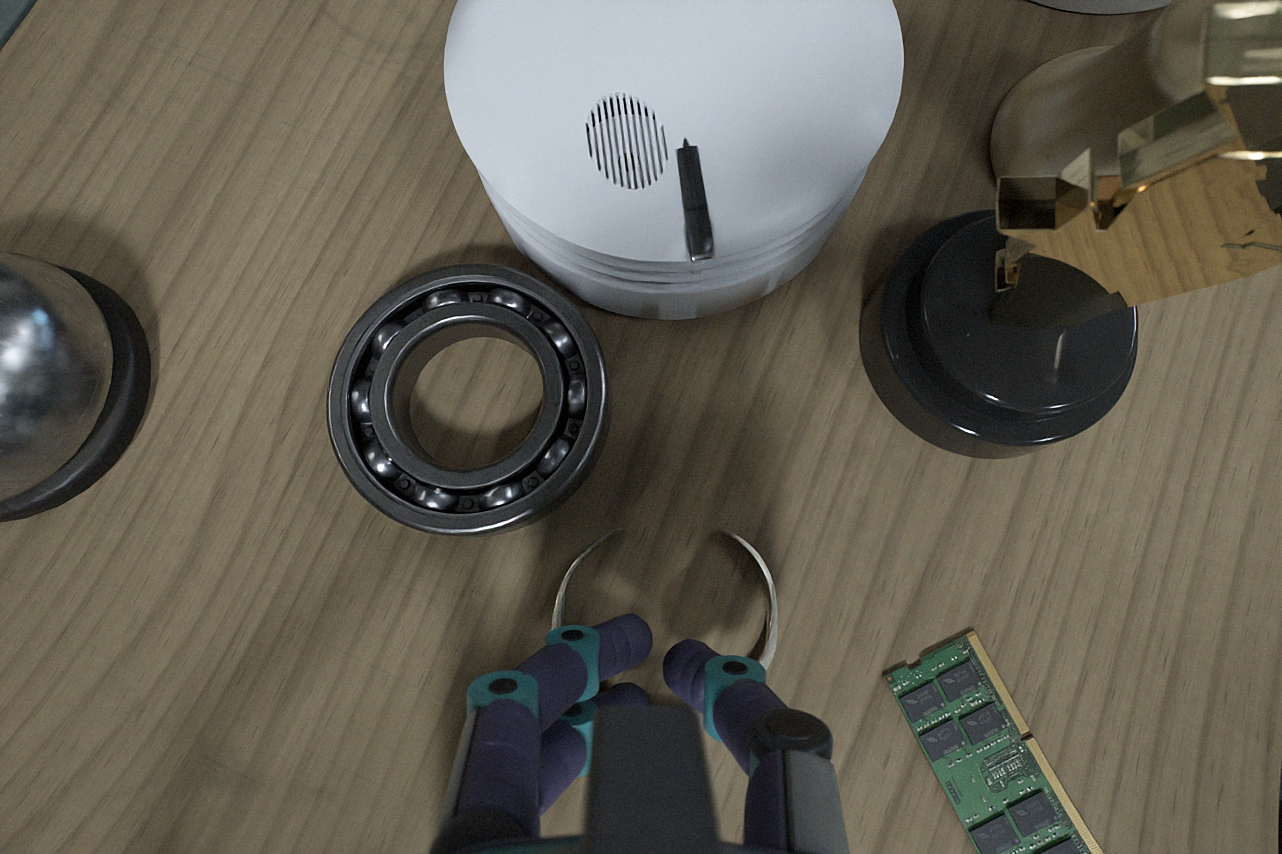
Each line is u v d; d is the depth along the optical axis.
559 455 0.212
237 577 0.224
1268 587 0.212
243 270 0.248
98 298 0.234
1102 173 0.218
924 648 0.212
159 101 0.264
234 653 0.219
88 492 0.232
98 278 0.249
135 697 0.218
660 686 0.212
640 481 0.226
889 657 0.212
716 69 0.195
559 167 0.190
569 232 0.186
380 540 0.225
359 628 0.220
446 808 0.118
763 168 0.188
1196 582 0.213
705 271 0.199
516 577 0.221
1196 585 0.213
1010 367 0.196
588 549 0.217
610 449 0.229
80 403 0.213
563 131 0.192
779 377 0.232
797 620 0.215
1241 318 0.230
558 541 0.223
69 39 0.271
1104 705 0.206
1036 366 0.195
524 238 0.212
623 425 0.230
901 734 0.207
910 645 0.212
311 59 0.266
